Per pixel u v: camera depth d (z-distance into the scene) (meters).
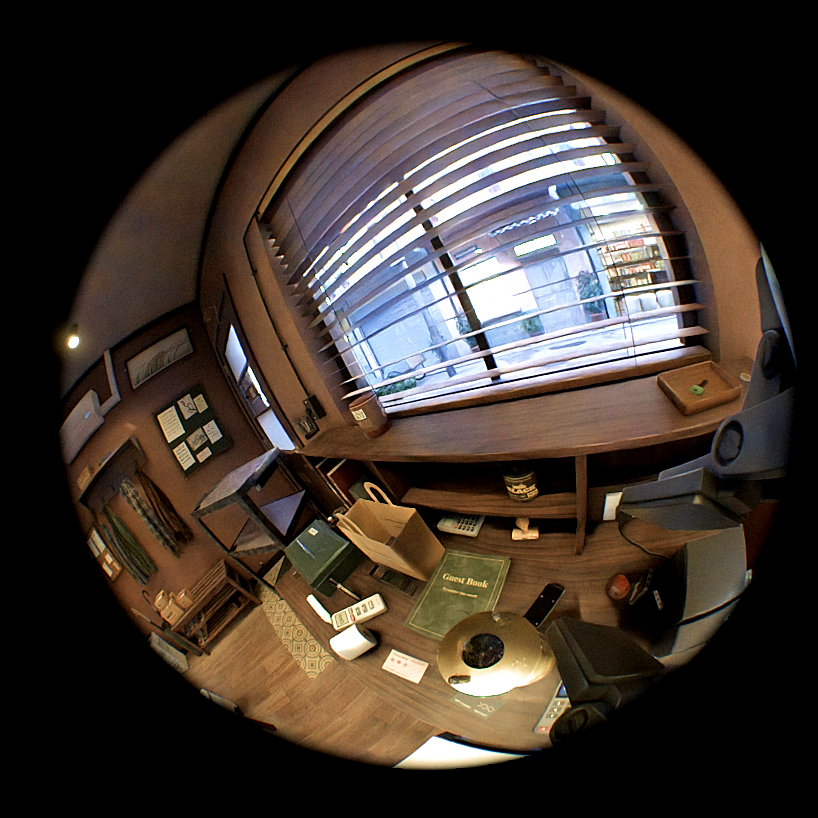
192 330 1.320
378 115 0.203
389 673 0.214
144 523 0.616
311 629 0.338
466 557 0.443
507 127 0.157
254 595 1.114
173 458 1.076
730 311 0.098
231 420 1.636
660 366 0.252
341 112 0.185
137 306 0.588
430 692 0.160
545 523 0.451
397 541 0.394
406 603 0.389
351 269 0.481
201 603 0.629
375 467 0.497
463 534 0.530
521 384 0.438
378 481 0.830
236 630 0.732
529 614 0.261
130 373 0.734
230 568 1.185
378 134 0.236
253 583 1.321
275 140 0.255
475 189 0.283
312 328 0.691
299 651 0.675
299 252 0.517
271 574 1.464
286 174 0.348
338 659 0.250
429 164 0.261
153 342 0.943
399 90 0.132
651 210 0.137
